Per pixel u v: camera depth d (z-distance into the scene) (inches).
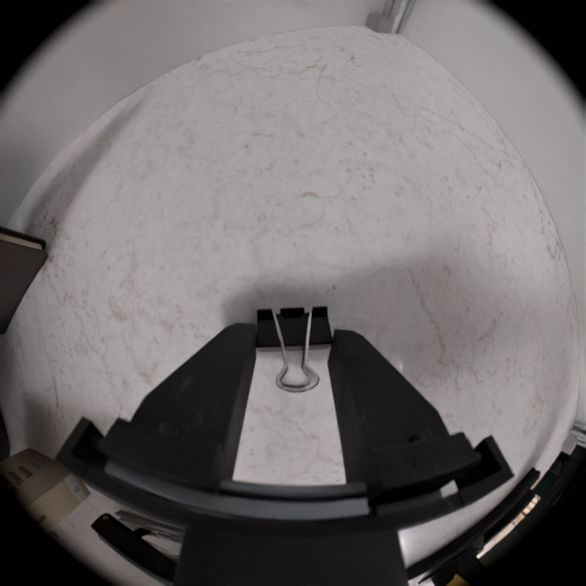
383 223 5.52
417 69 6.28
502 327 5.42
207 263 5.32
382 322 5.33
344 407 3.18
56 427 4.63
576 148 2.81
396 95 5.99
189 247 5.34
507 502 4.36
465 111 6.15
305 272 5.37
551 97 2.53
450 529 4.64
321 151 5.64
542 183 5.67
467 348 5.34
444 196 5.67
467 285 5.48
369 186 5.60
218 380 3.01
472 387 5.25
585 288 4.82
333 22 6.16
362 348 3.99
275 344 4.44
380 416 2.54
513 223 5.75
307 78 5.92
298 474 4.94
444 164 5.78
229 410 2.54
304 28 6.29
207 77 5.85
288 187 5.53
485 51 3.75
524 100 3.96
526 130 4.93
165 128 5.62
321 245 5.43
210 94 5.77
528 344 5.42
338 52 6.15
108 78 4.34
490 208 5.74
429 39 5.65
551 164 4.61
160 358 5.11
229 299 5.27
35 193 5.34
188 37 4.71
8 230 3.16
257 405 5.09
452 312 5.40
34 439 4.39
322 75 5.96
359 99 5.89
